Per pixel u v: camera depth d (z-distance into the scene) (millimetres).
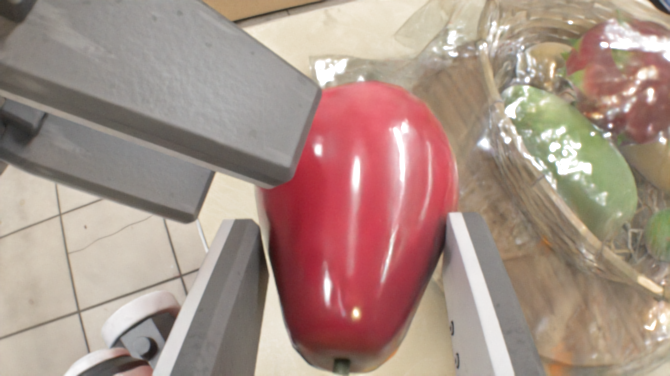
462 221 106
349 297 95
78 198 1268
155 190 126
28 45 59
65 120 115
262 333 360
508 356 70
